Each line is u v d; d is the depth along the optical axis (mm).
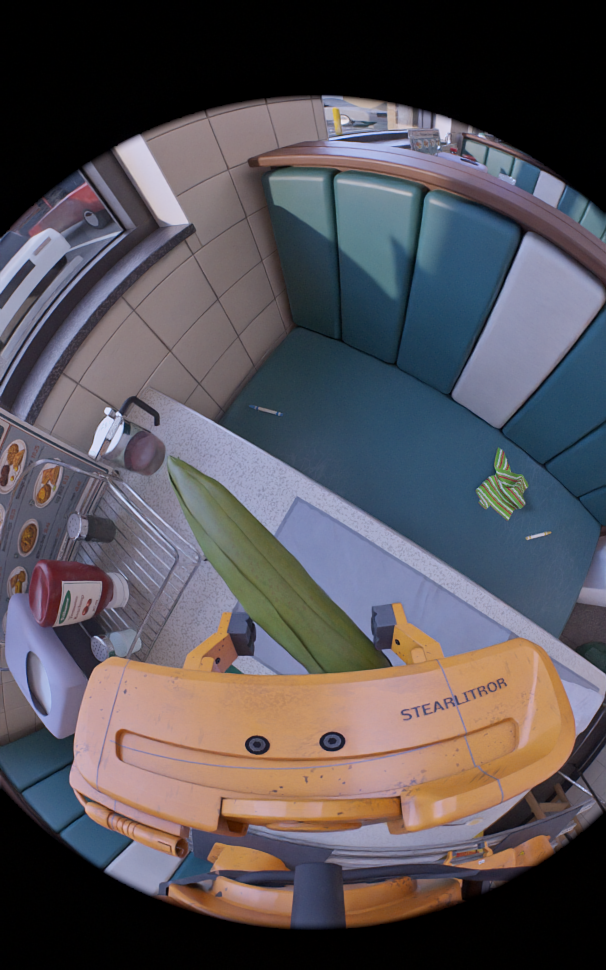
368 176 232
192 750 77
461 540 673
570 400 411
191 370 628
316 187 283
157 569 441
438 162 171
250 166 240
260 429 761
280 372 777
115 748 67
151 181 182
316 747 79
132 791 52
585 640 951
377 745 78
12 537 284
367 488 713
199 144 145
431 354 602
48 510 339
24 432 248
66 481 352
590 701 305
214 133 134
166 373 564
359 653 139
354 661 136
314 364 770
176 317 480
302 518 425
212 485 148
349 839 329
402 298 495
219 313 576
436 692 93
